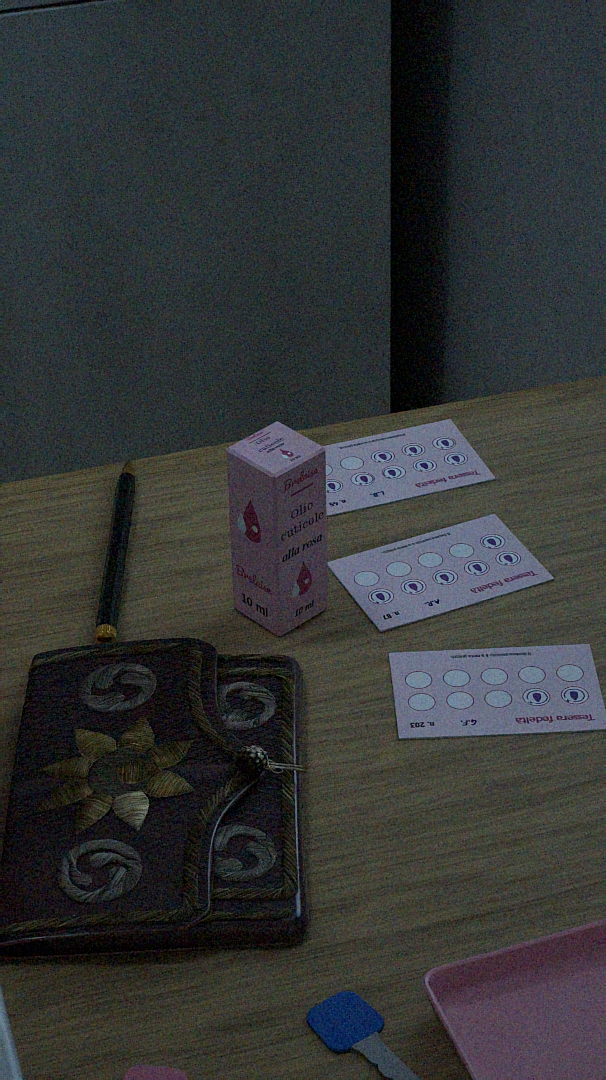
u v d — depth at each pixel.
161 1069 0.757
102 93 1.921
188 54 1.923
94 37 1.890
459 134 2.067
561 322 1.899
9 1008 0.783
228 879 0.816
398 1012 0.778
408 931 0.810
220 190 2.007
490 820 0.856
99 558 0.999
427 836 0.850
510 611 0.961
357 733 0.899
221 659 0.922
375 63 1.980
